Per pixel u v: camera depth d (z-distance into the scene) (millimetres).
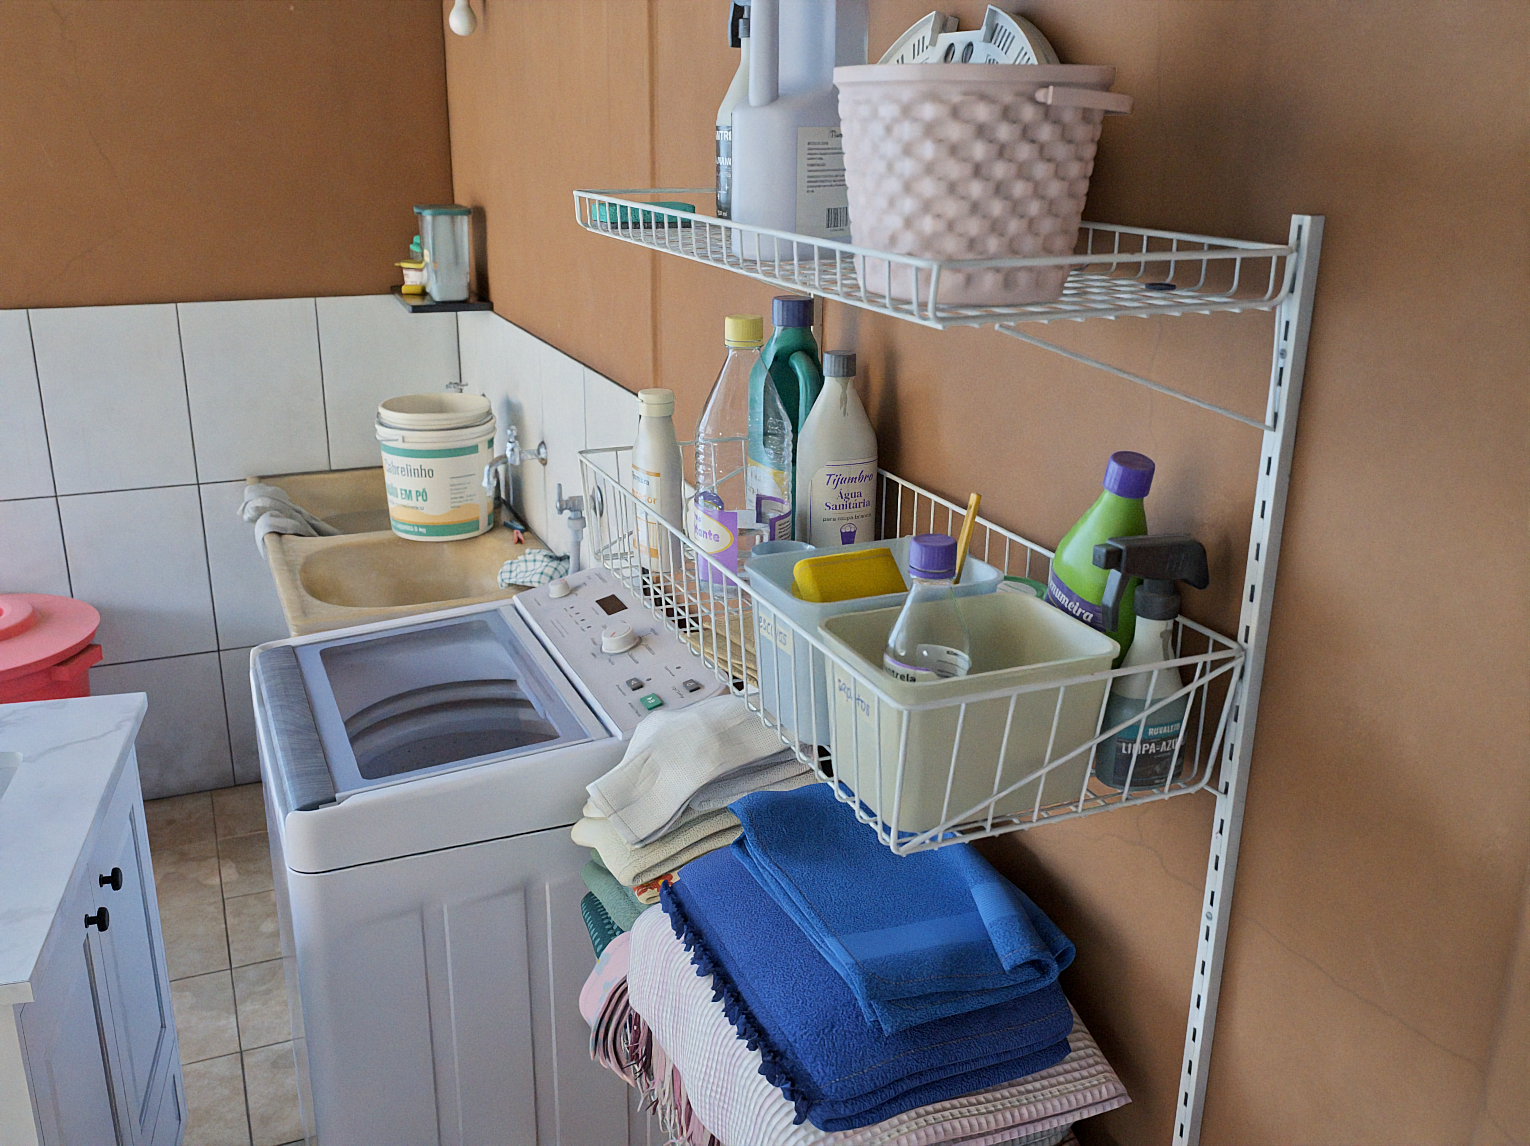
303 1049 1926
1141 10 1070
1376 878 953
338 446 3593
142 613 3524
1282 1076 1064
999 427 1323
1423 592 889
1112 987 1258
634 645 2061
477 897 1801
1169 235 1043
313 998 1762
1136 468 1040
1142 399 1123
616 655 2049
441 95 3447
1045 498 1266
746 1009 1210
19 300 3218
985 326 1325
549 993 1892
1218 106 1006
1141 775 1059
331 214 3428
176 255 3319
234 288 3391
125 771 2114
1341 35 897
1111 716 1054
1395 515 902
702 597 2152
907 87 864
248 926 3118
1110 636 1085
